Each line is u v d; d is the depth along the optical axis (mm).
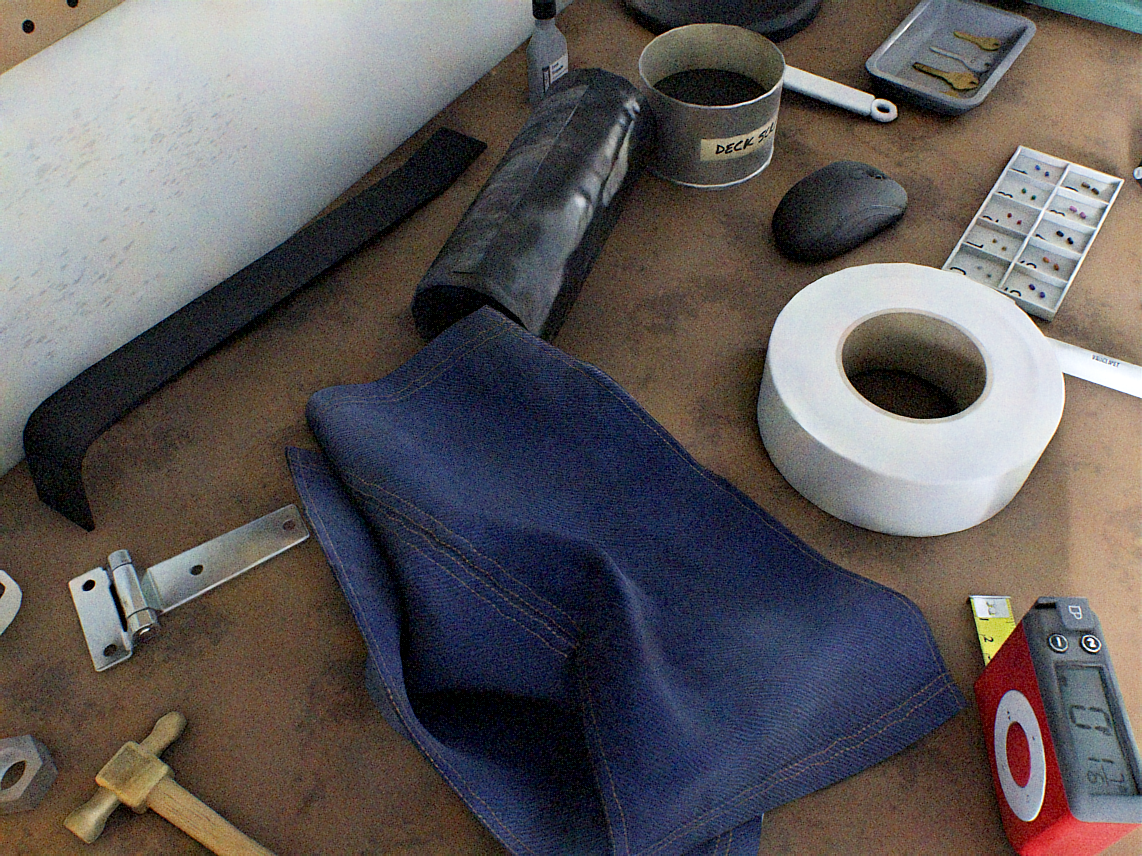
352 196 715
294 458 528
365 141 718
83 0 469
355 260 674
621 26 836
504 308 540
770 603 491
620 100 642
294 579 527
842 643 456
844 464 502
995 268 646
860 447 501
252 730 478
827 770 450
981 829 440
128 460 578
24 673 500
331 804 456
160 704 488
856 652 455
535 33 731
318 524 471
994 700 447
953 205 688
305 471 523
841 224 639
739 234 678
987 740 455
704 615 490
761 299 640
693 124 665
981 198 692
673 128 675
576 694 453
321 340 631
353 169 720
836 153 726
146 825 453
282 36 610
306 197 691
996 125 740
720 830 436
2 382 550
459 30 753
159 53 542
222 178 619
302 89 643
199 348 570
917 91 735
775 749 433
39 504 562
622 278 656
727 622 482
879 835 440
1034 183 691
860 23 828
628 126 638
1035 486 547
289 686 491
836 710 448
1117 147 720
